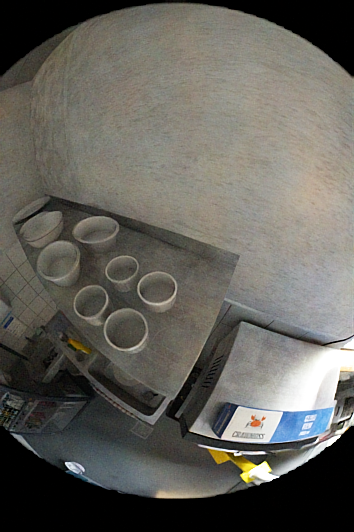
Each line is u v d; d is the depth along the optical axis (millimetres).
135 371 182
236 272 354
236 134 182
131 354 203
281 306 338
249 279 345
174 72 138
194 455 544
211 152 222
